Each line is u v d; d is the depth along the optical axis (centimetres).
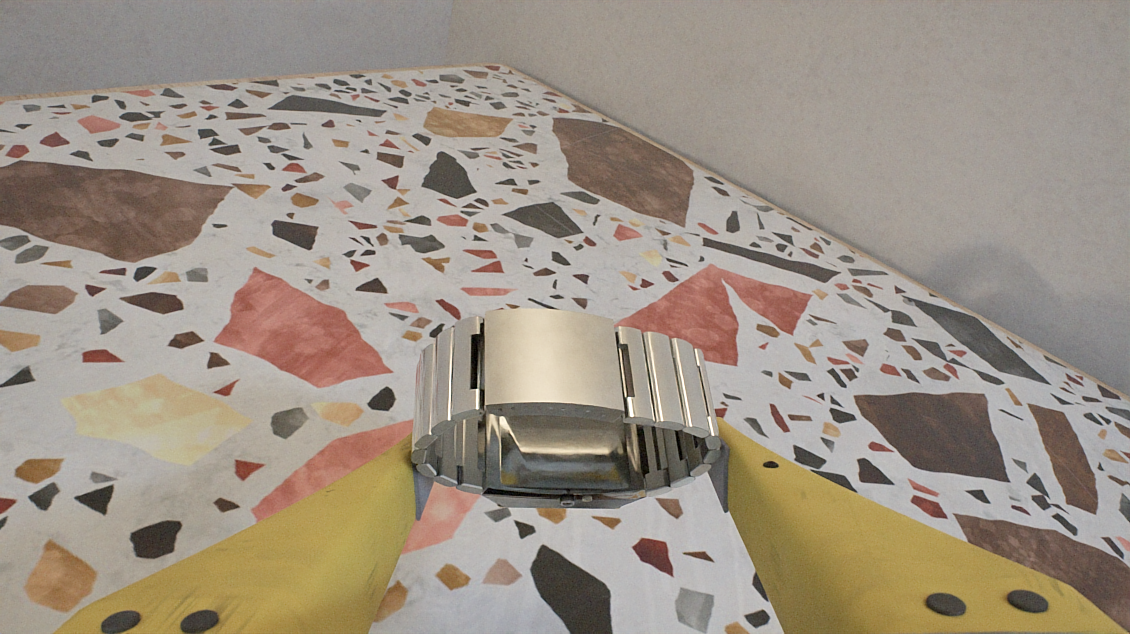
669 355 16.0
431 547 24.0
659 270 43.3
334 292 34.1
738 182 60.4
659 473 17.8
